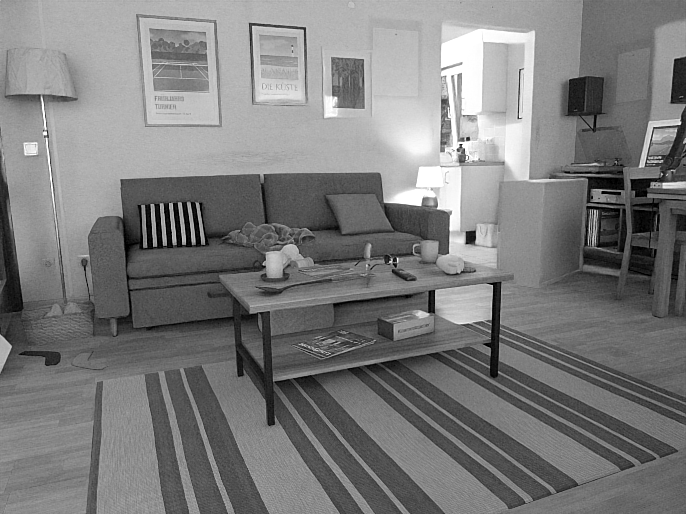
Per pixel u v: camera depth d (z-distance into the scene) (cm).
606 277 414.7
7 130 328.5
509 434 176.7
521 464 159.0
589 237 448.0
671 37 403.9
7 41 320.9
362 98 412.1
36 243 344.8
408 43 420.5
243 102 380.0
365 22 404.4
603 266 458.1
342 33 399.0
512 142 582.0
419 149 439.4
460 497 143.9
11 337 292.4
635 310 322.1
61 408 203.9
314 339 223.4
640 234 327.6
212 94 370.2
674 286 380.9
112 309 282.6
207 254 299.6
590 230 446.6
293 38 385.0
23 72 288.4
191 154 372.4
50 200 343.9
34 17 324.2
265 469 159.1
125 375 235.7
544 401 200.5
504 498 143.0
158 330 300.7
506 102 585.3
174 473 157.7
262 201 366.8
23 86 288.6
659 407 193.4
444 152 705.0
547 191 379.0
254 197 361.4
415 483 150.6
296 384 220.9
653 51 418.8
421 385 217.6
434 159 446.3
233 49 371.5
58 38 330.9
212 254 300.4
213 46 365.4
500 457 163.0
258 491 148.3
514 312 323.2
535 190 375.2
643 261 403.3
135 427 186.3
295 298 182.0
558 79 481.4
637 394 204.6
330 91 401.6
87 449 173.5
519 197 384.9
